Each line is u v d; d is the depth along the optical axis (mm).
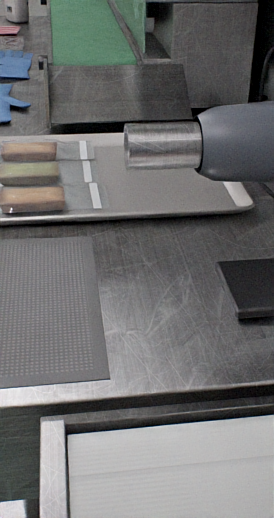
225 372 537
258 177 545
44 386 517
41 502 414
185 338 575
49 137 971
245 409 505
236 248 718
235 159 528
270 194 837
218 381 527
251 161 530
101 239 730
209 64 1082
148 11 1121
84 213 783
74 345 562
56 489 423
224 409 502
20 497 629
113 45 1165
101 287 644
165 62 1069
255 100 1201
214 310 614
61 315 600
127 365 542
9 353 550
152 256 699
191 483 434
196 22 1044
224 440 468
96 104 1007
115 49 1139
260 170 537
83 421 486
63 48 1136
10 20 1798
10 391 511
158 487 430
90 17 1394
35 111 1121
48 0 1562
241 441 467
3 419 503
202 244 725
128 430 478
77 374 529
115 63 1066
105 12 1449
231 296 616
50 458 445
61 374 529
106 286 646
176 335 579
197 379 528
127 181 868
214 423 485
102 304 618
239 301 608
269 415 501
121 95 1022
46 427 470
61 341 566
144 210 793
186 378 529
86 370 533
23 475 615
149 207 801
